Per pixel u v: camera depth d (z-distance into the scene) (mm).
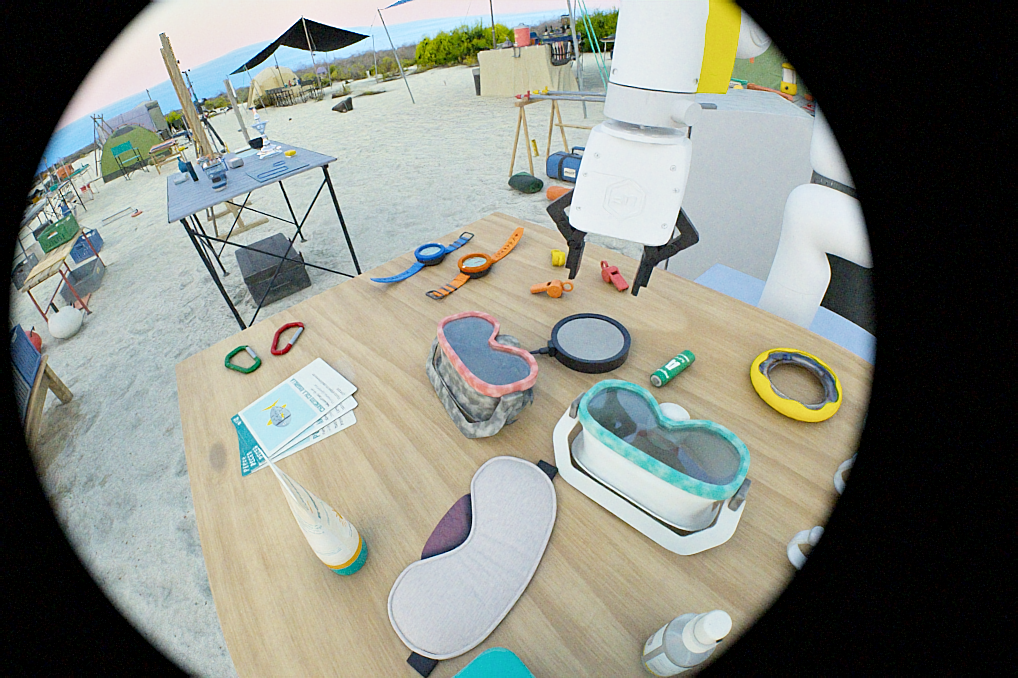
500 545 315
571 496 348
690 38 244
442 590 292
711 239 1232
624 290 581
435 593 291
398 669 259
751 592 248
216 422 497
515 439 407
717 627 160
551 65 6170
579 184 358
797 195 481
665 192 322
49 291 3290
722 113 992
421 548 333
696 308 521
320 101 14321
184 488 1274
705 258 1280
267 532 364
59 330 2251
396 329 596
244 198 4288
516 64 6585
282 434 459
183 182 1889
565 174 2912
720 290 796
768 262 1197
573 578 292
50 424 1657
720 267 861
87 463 1420
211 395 542
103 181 9999
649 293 565
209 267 1517
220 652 837
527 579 294
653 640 217
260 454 439
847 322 647
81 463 1423
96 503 1251
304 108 13061
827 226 449
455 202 3011
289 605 306
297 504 240
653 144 305
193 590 980
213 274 1538
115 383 1846
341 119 8378
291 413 484
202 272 2781
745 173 1064
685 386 421
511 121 5172
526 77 6562
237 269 2698
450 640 265
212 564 341
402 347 559
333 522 277
